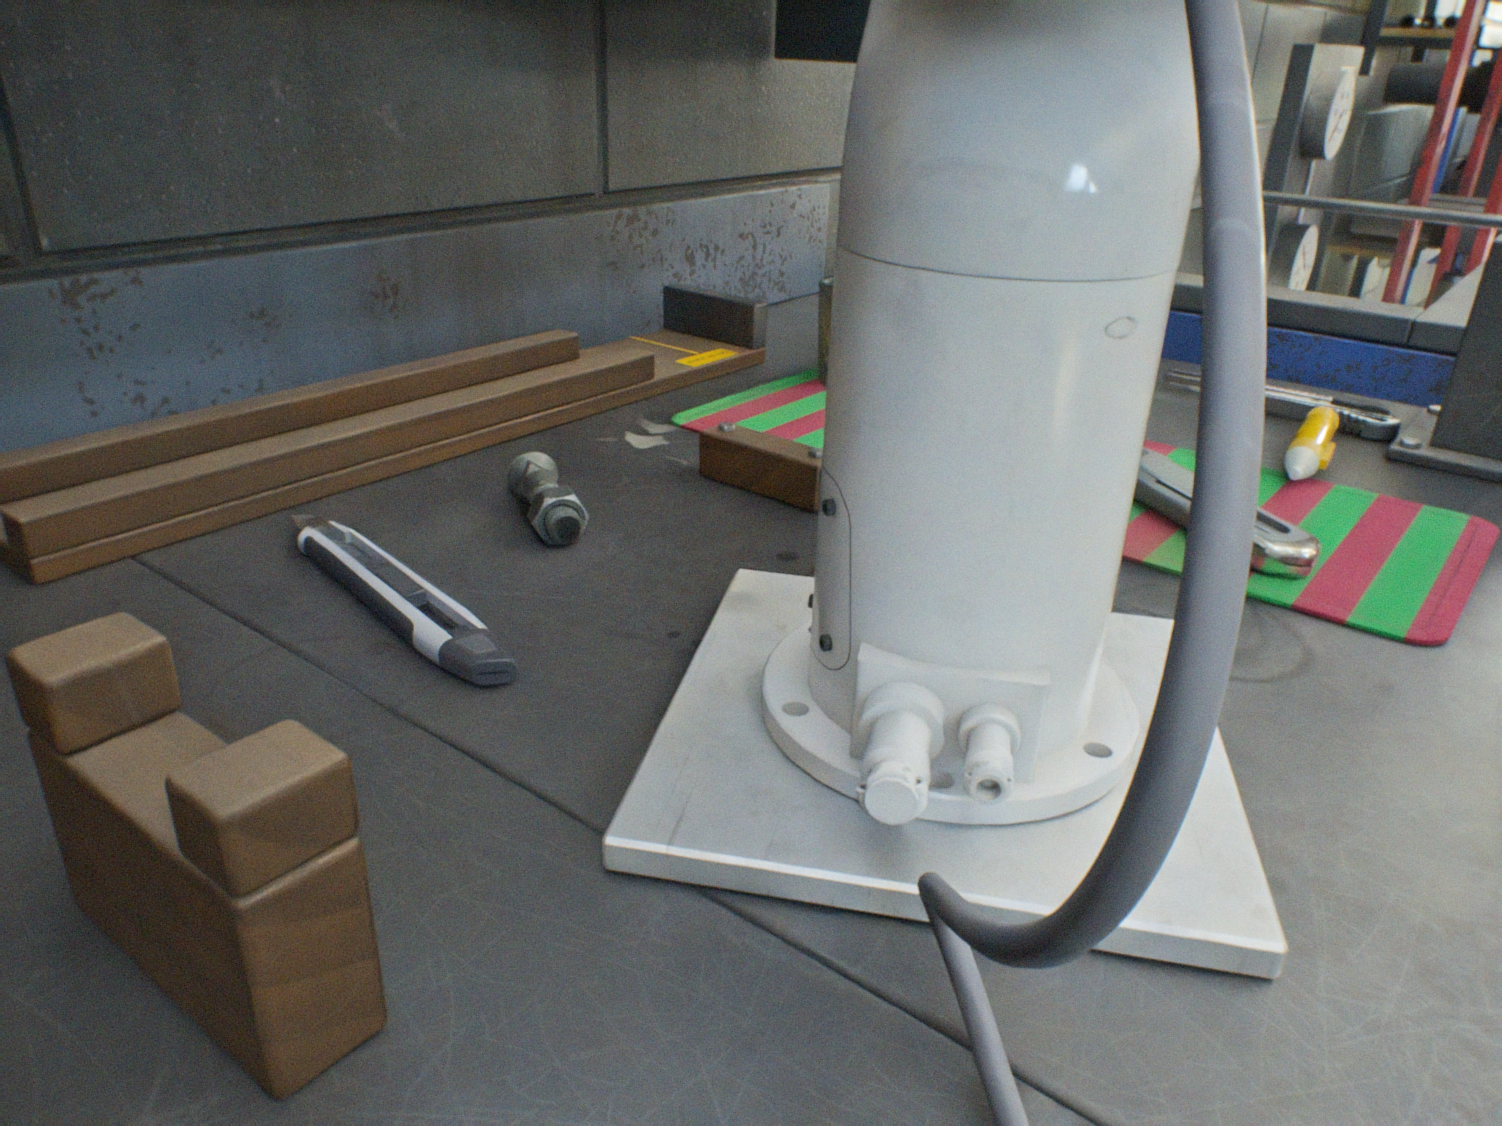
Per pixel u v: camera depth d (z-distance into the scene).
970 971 0.270
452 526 0.542
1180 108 0.273
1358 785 0.377
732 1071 0.264
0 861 0.319
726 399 0.736
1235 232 0.140
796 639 0.406
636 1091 0.258
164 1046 0.265
